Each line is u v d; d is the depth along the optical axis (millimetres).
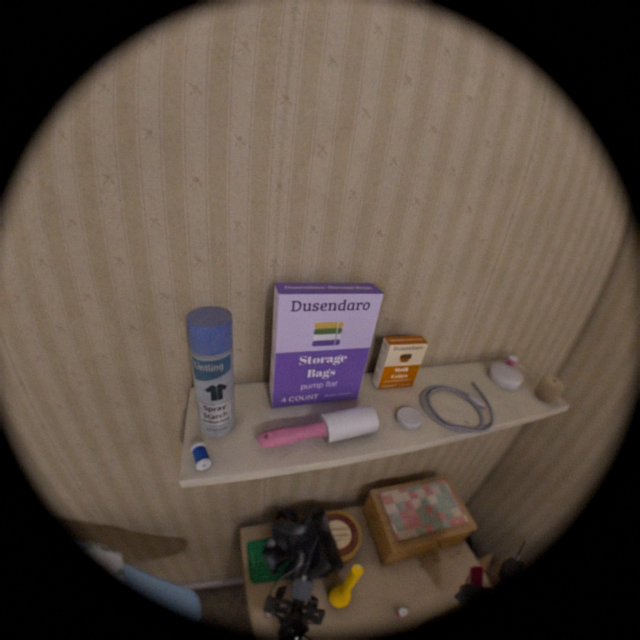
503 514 1208
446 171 522
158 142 390
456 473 1182
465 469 1189
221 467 457
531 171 566
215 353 422
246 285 533
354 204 511
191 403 570
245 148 425
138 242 449
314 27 363
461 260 631
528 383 750
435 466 1088
